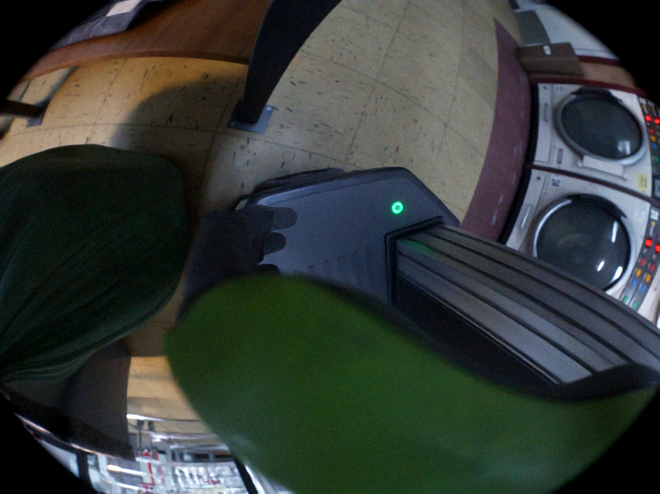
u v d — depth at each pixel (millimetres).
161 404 632
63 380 109
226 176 392
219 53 123
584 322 89
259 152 394
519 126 692
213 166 370
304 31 70
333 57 318
